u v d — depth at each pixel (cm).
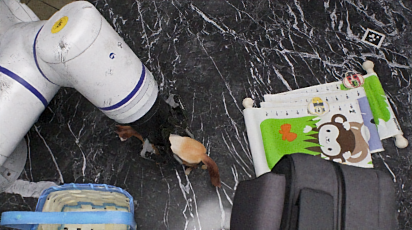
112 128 85.0
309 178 35.4
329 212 30.7
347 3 96.7
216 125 84.4
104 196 71.1
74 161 82.2
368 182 36.6
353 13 95.4
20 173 81.4
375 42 91.7
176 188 79.1
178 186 79.2
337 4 96.7
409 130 82.4
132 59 50.8
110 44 46.9
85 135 84.6
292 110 83.8
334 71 88.9
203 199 78.0
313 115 83.3
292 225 33.7
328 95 84.9
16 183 80.7
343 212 34.4
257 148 79.4
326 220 30.3
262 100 86.5
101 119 86.0
